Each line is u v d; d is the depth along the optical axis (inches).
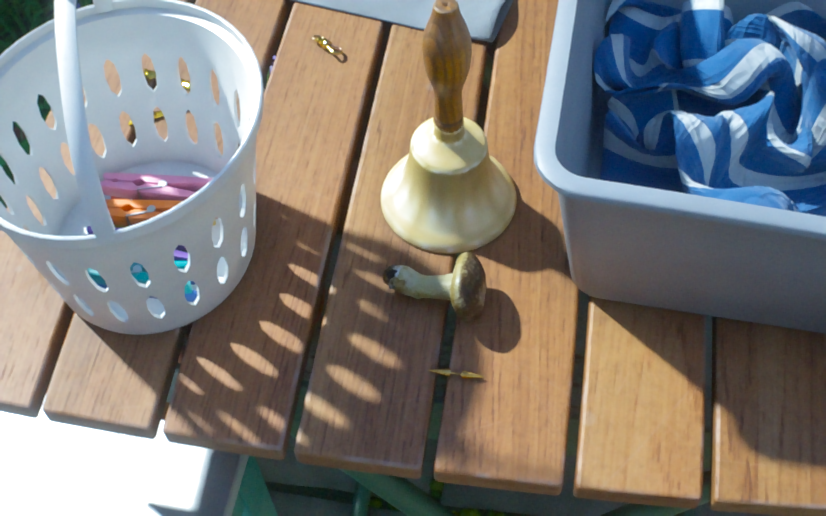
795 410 22.15
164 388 23.02
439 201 24.09
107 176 25.05
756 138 24.53
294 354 23.27
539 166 19.57
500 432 22.11
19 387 22.86
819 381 22.53
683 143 23.39
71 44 17.95
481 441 22.00
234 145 24.55
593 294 23.64
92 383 22.91
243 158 20.37
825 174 25.35
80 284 21.21
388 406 22.51
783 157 24.30
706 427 22.70
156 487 27.69
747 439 21.81
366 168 26.19
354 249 24.82
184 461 28.12
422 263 24.56
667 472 21.46
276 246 24.92
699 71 25.23
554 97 20.51
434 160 23.48
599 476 21.47
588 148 25.57
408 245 24.85
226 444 22.19
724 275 21.53
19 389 22.83
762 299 22.16
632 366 22.91
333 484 51.60
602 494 21.47
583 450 21.82
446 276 23.49
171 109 24.98
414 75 27.96
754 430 21.93
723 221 18.93
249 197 22.48
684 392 22.51
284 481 51.74
